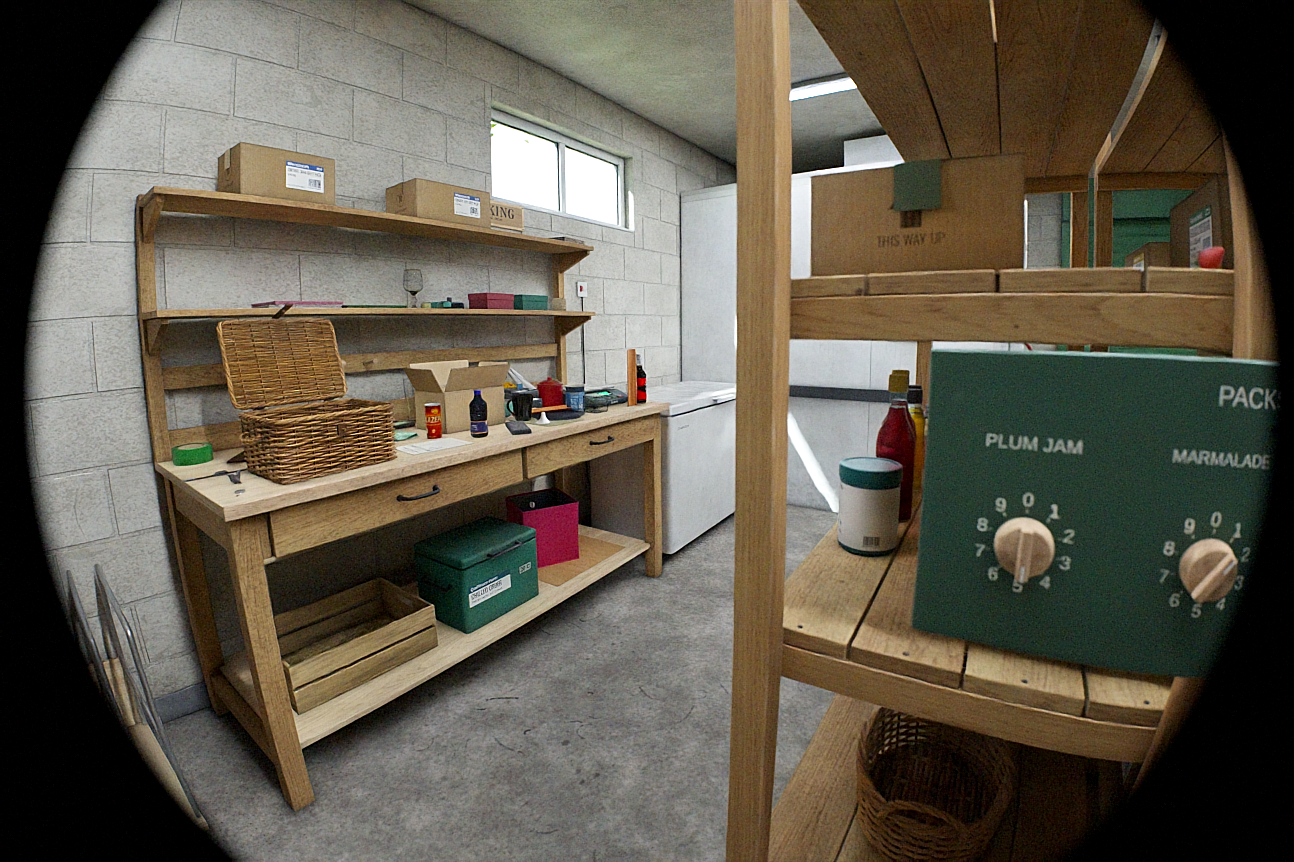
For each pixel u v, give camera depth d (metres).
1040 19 0.656
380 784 1.413
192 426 1.635
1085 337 0.435
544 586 2.304
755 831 0.622
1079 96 0.892
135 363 1.483
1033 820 0.704
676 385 3.807
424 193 2.023
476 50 2.471
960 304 0.489
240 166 1.484
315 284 1.957
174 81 1.475
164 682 1.536
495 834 1.273
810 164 4.759
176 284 1.568
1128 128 1.011
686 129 3.886
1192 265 0.729
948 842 0.619
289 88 1.799
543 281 2.954
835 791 0.821
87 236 1.330
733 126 3.826
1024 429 0.419
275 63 1.744
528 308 2.582
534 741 1.625
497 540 2.072
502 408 2.143
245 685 1.547
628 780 1.470
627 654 2.103
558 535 2.516
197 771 1.336
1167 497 0.364
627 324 3.622
